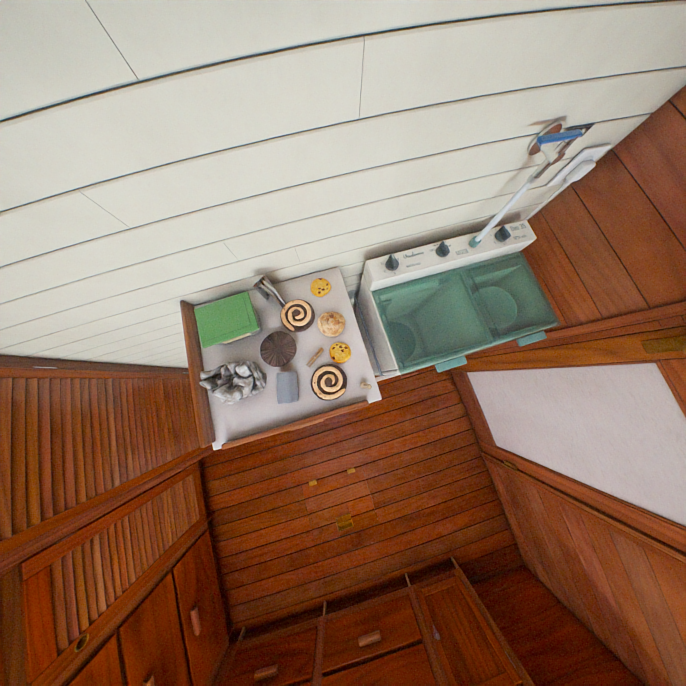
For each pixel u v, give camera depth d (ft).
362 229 1.532
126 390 2.597
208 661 2.797
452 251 1.753
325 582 3.726
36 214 0.802
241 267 1.541
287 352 1.623
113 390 2.440
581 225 1.696
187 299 1.730
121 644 2.013
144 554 2.510
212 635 2.997
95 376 2.270
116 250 1.082
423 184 1.273
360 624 3.054
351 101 0.773
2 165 0.633
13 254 0.919
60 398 1.914
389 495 4.038
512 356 2.801
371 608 3.237
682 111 1.082
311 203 1.177
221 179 0.910
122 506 2.446
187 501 3.372
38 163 0.662
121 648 2.006
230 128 0.746
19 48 0.453
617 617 2.240
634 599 2.019
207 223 1.101
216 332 1.534
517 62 0.783
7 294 1.113
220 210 1.052
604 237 1.580
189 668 2.555
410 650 2.591
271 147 0.848
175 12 0.483
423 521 3.940
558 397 2.351
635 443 1.757
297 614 3.616
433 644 2.621
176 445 3.082
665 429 1.547
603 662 2.341
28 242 0.893
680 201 1.188
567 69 0.848
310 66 0.651
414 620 2.911
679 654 1.721
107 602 2.033
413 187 1.274
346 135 0.886
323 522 3.939
